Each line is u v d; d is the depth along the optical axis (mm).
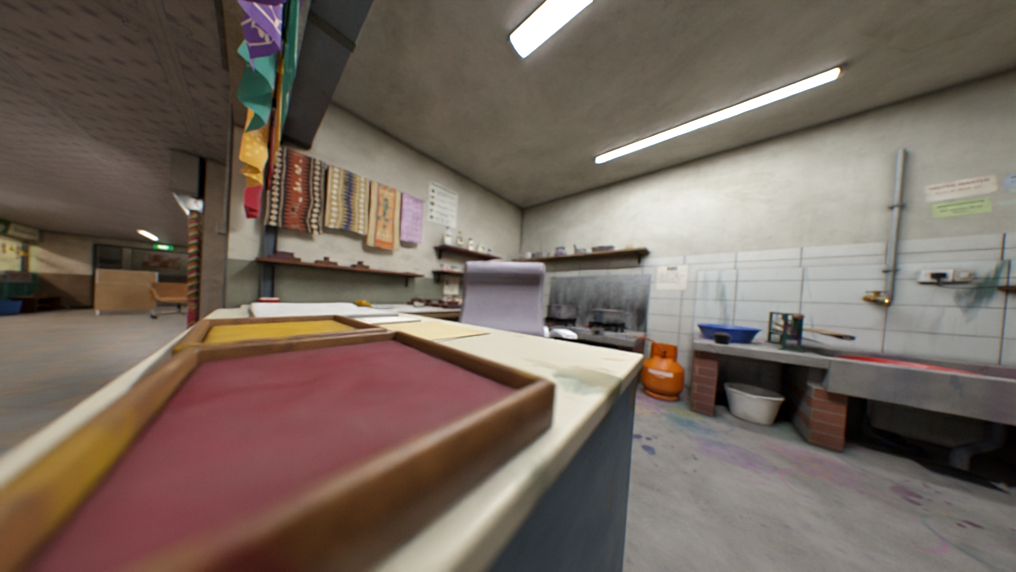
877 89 1247
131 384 154
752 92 1292
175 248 6499
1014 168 1110
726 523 729
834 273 1435
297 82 939
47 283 5239
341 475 54
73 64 1169
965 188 1184
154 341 2734
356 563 53
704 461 1012
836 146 1453
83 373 1715
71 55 1123
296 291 1393
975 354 1149
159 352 227
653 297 2083
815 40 1030
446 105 1460
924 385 954
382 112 1537
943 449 1168
